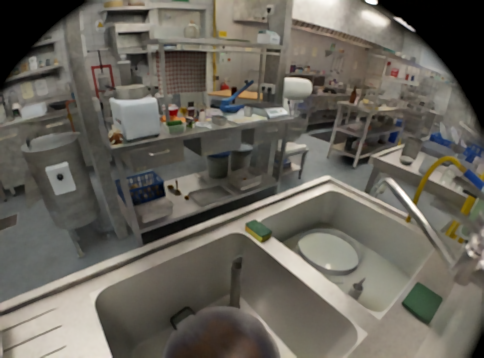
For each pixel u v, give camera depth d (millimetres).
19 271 1754
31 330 492
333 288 629
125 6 2723
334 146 3818
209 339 811
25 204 2551
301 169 3128
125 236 2142
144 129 1539
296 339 767
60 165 1430
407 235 881
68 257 1912
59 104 2496
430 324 535
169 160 1730
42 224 2258
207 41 1624
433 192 1230
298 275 663
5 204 2547
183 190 2461
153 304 756
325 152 4143
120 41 2950
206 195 2388
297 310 714
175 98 5686
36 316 519
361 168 3643
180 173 3248
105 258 1924
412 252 883
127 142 1532
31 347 460
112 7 2445
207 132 1786
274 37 1941
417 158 1536
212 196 2376
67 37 1151
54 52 2549
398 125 4172
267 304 845
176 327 757
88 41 2732
